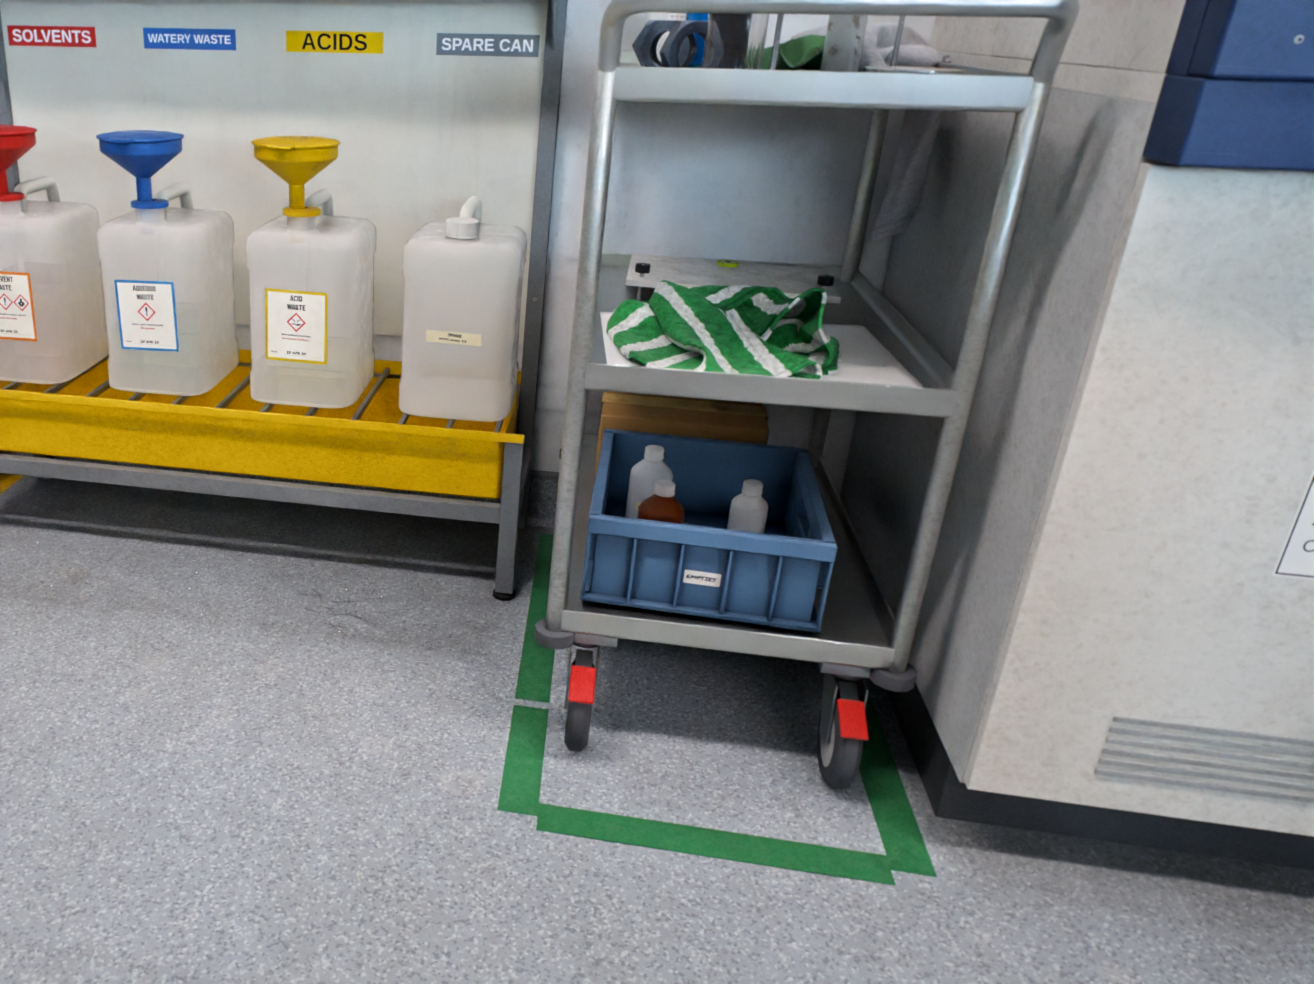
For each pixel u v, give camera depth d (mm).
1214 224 958
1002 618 1168
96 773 1390
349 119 1862
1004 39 1333
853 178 1747
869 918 1183
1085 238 1058
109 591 1827
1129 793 1185
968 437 1323
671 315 1377
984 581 1228
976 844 1293
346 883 1220
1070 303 1077
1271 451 1020
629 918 1179
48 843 1272
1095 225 1039
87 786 1366
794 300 1312
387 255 1941
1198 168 944
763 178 1775
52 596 1808
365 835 1292
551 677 1606
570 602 1432
